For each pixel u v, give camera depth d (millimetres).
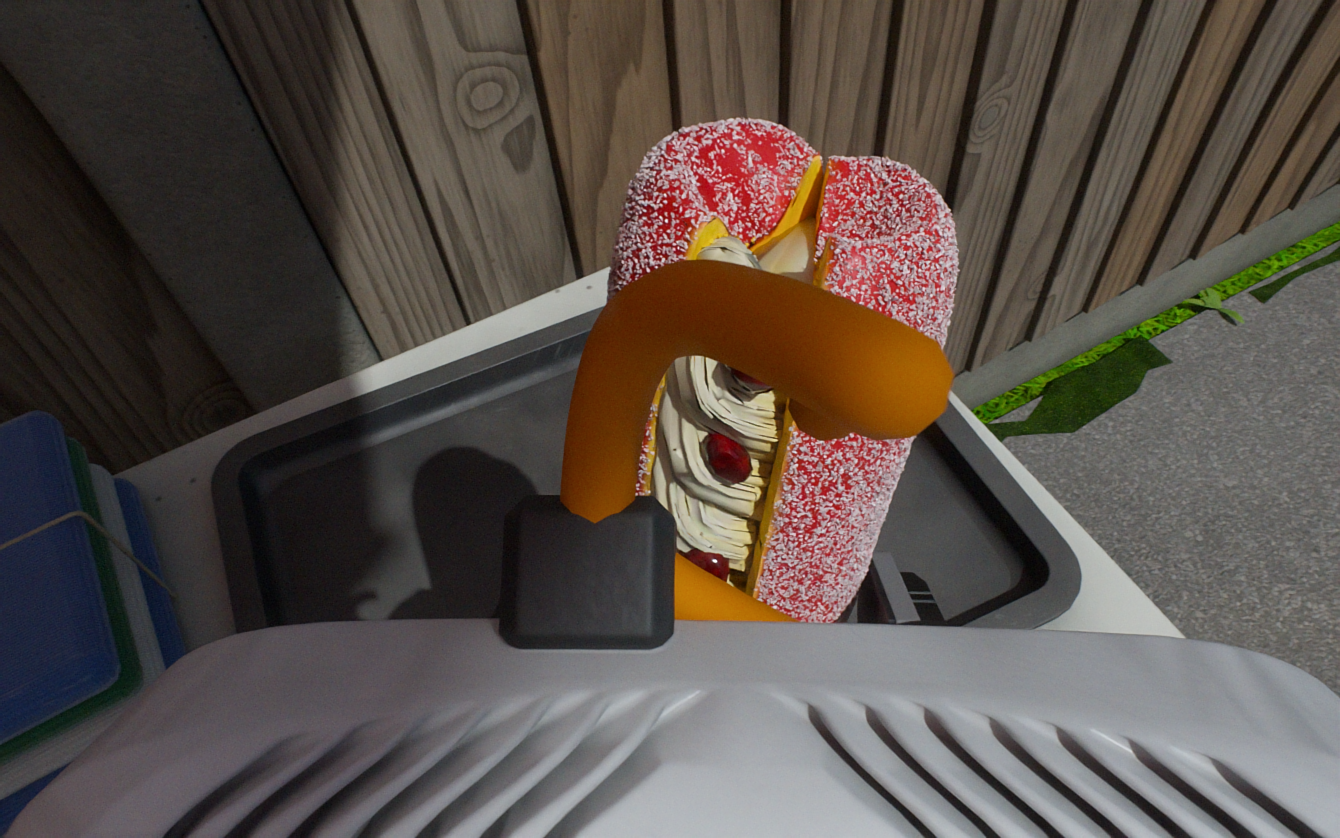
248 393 690
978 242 1043
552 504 65
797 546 190
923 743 55
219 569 507
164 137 529
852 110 800
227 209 578
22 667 381
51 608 397
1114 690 59
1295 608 1187
